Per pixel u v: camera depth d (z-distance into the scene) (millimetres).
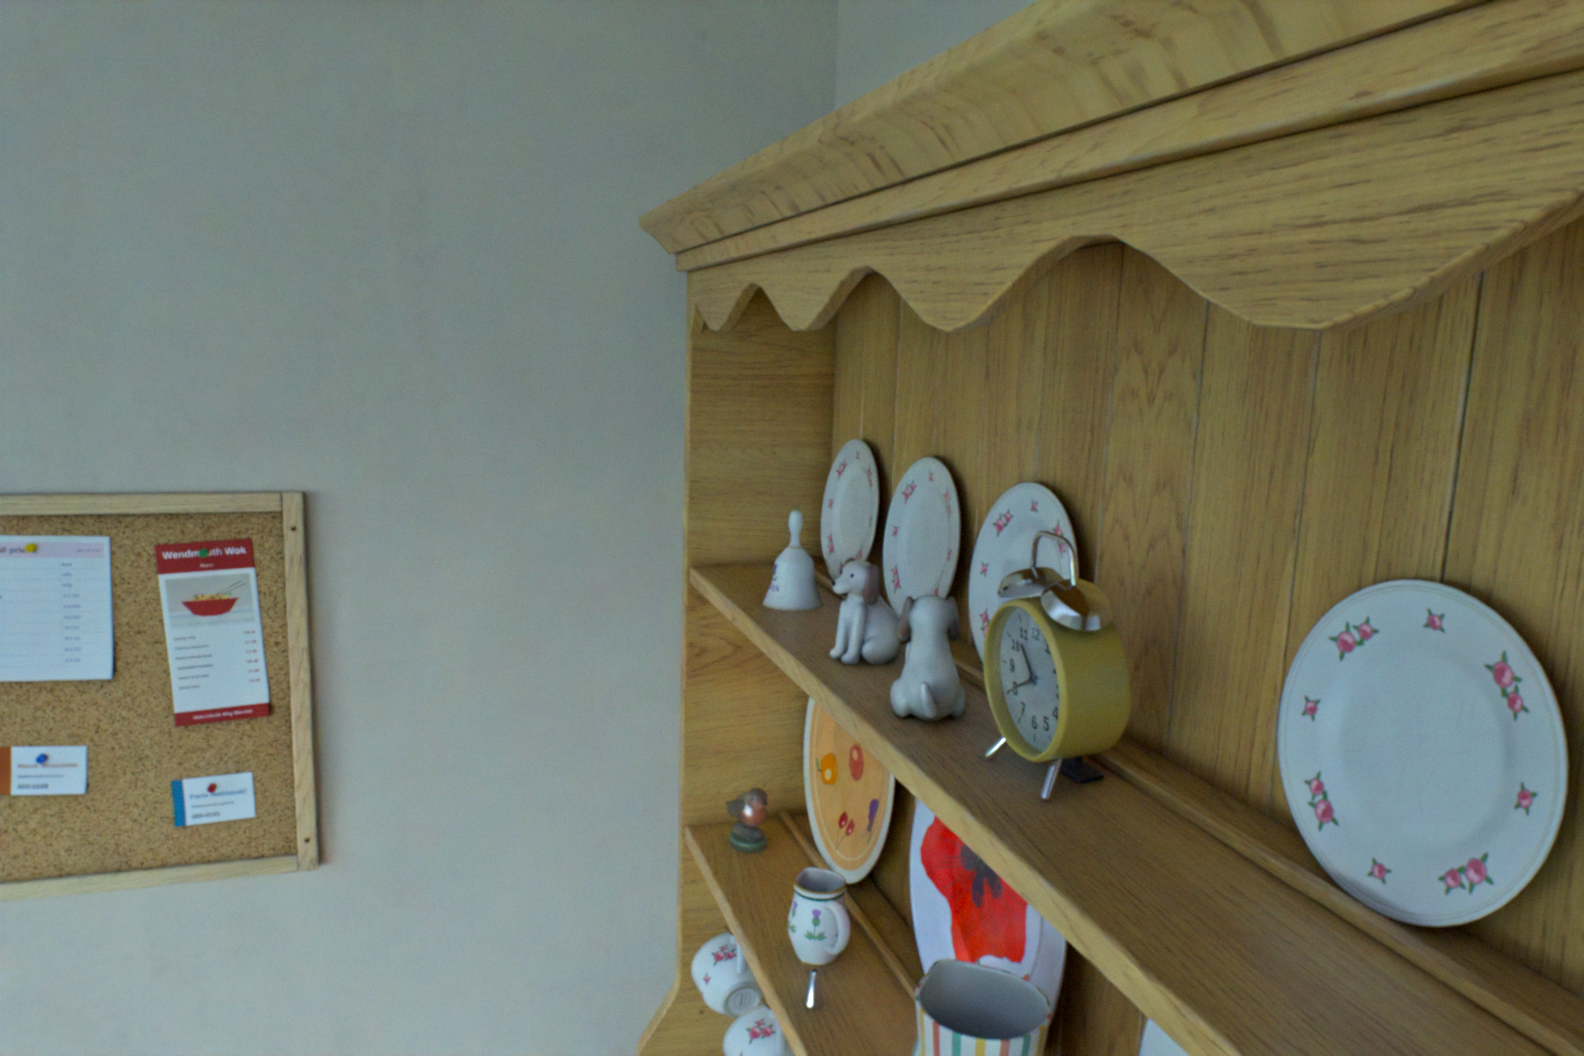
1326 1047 434
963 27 1074
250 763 1329
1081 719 644
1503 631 493
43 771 1264
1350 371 588
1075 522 841
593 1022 1528
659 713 1481
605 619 1438
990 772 706
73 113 1177
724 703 1362
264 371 1272
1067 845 605
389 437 1324
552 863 1472
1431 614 531
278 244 1255
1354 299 362
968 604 1011
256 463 1286
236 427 1274
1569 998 473
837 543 1277
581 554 1415
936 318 657
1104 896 549
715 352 1285
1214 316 688
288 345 1275
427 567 1362
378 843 1401
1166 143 432
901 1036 967
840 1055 938
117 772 1288
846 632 945
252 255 1249
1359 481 583
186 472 1266
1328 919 533
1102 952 514
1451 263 328
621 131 1342
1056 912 552
